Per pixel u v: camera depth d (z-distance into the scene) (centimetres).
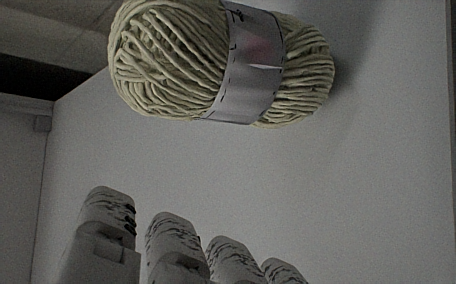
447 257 16.8
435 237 17.3
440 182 17.4
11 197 75.9
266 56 18.2
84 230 8.9
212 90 17.9
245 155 28.5
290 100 20.0
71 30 88.8
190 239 10.7
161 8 17.1
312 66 19.4
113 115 51.5
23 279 75.8
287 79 18.9
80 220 9.2
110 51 18.7
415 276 17.8
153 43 16.6
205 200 31.9
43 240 72.2
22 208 76.8
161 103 17.9
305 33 19.5
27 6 78.4
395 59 19.9
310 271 22.5
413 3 19.5
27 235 76.8
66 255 7.4
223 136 31.0
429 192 17.7
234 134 29.9
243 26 18.0
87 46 98.0
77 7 77.5
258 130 27.6
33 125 79.3
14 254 75.3
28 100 76.4
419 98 18.6
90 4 76.0
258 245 26.2
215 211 30.6
